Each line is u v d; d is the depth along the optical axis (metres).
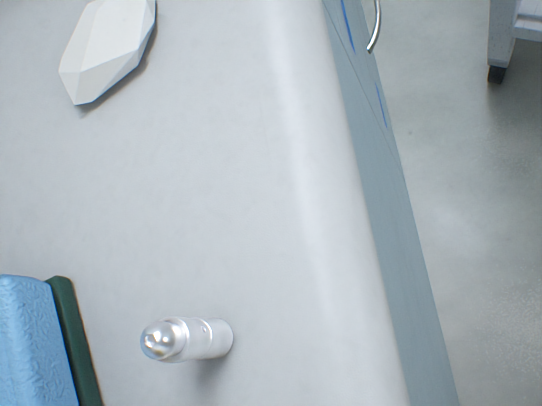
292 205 0.167
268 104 0.177
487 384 0.939
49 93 0.207
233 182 0.175
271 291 0.163
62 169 0.197
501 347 0.944
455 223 1.012
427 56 1.099
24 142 0.205
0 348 0.152
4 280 0.161
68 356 0.170
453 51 1.084
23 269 0.193
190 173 0.180
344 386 0.151
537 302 0.942
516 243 0.973
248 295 0.165
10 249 0.197
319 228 0.164
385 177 0.554
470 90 1.057
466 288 0.982
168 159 0.184
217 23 0.190
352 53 0.544
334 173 0.170
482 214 1.001
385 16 1.146
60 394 0.156
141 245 0.180
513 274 0.963
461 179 1.026
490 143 1.024
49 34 0.213
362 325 0.157
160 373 0.168
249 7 0.187
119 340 0.175
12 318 0.156
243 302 0.165
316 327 0.157
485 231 0.993
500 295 0.963
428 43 1.104
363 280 0.162
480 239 0.993
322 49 0.187
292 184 0.168
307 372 0.155
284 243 0.165
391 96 1.104
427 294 0.736
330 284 0.159
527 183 0.989
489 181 1.010
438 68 1.086
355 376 0.152
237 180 0.175
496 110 1.034
